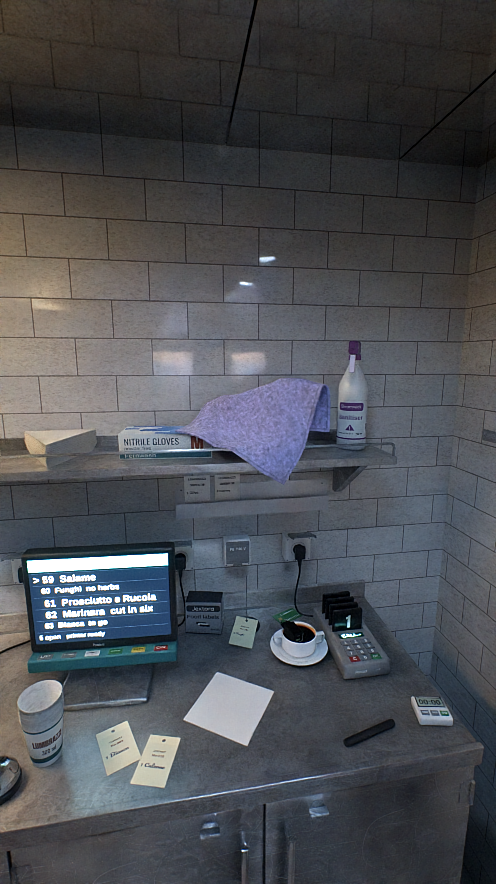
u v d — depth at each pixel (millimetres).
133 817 772
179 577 1351
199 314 1206
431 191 1254
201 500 1305
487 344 1254
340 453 1152
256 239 1194
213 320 1216
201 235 1167
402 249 1272
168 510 1302
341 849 898
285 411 1072
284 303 1242
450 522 1455
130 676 1079
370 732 918
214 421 1132
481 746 893
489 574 1276
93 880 802
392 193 1235
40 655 1023
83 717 971
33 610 1009
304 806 858
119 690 1033
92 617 1031
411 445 1405
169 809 782
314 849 885
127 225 1130
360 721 962
